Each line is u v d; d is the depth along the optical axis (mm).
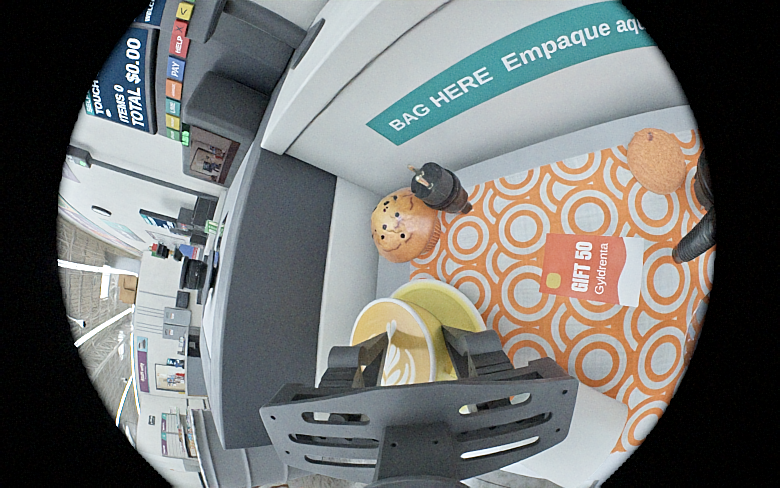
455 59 149
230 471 840
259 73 347
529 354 174
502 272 212
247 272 235
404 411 82
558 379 76
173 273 6315
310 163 308
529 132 214
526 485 476
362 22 122
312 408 86
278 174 277
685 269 91
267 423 89
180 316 6128
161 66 275
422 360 169
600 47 102
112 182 1042
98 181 994
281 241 269
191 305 6573
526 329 183
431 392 81
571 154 186
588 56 114
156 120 425
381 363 166
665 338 93
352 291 330
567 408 75
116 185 1095
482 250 233
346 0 183
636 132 129
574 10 85
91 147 616
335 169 321
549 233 186
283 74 352
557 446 87
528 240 201
